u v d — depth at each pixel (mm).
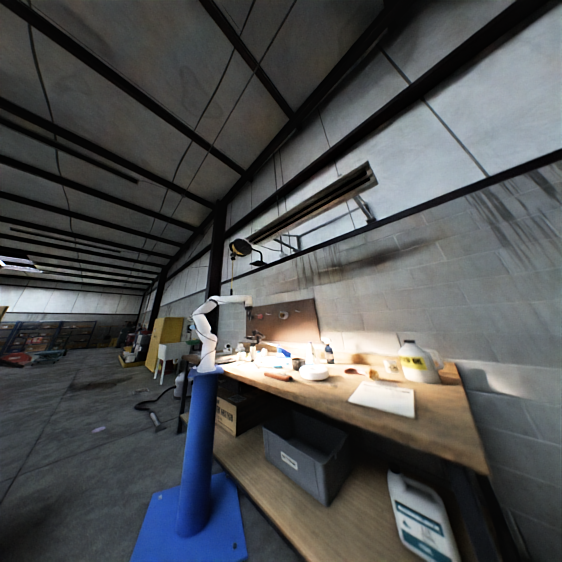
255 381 965
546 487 705
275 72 2424
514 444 778
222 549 747
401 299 1216
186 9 1910
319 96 2468
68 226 5099
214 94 2583
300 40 2160
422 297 1136
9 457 1339
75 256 6810
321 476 811
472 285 990
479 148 1244
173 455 1314
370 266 1425
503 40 1306
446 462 446
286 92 2638
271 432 1065
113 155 3304
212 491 1010
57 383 3161
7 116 2646
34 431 1675
